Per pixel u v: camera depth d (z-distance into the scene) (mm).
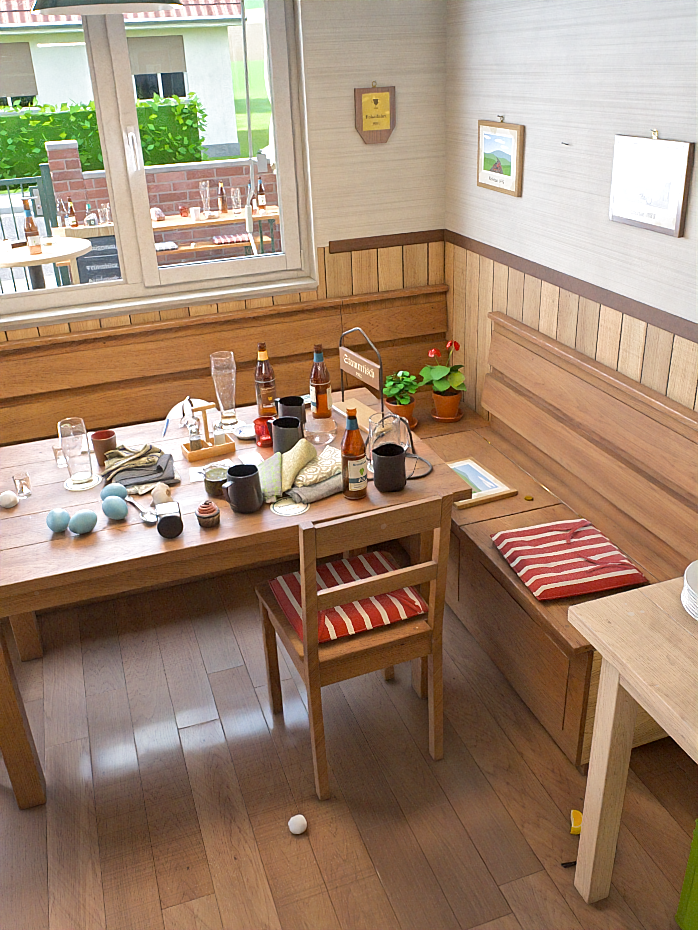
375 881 2020
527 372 2917
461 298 3397
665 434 2273
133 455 2402
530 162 2723
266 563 3317
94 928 1936
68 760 2421
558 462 2769
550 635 2255
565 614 2186
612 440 2492
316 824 2181
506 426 3177
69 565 1987
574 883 1979
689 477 2195
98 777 2358
